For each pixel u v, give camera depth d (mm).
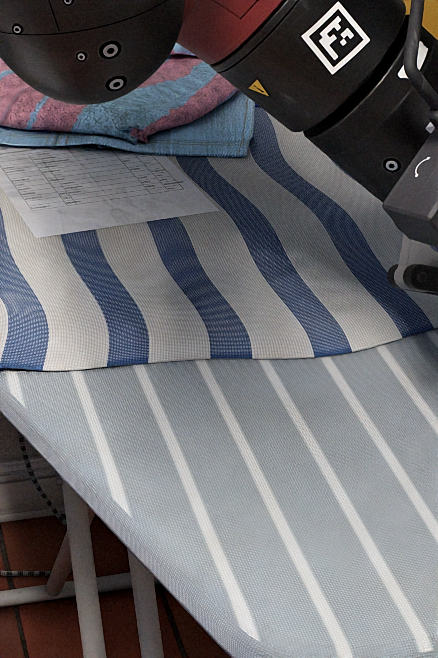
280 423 714
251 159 1010
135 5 494
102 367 756
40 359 757
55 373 749
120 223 909
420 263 675
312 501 657
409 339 793
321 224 918
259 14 609
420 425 716
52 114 1019
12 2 488
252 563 616
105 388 737
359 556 622
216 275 851
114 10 491
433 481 674
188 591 610
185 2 532
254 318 806
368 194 963
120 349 768
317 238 898
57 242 884
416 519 647
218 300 824
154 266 859
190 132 1042
